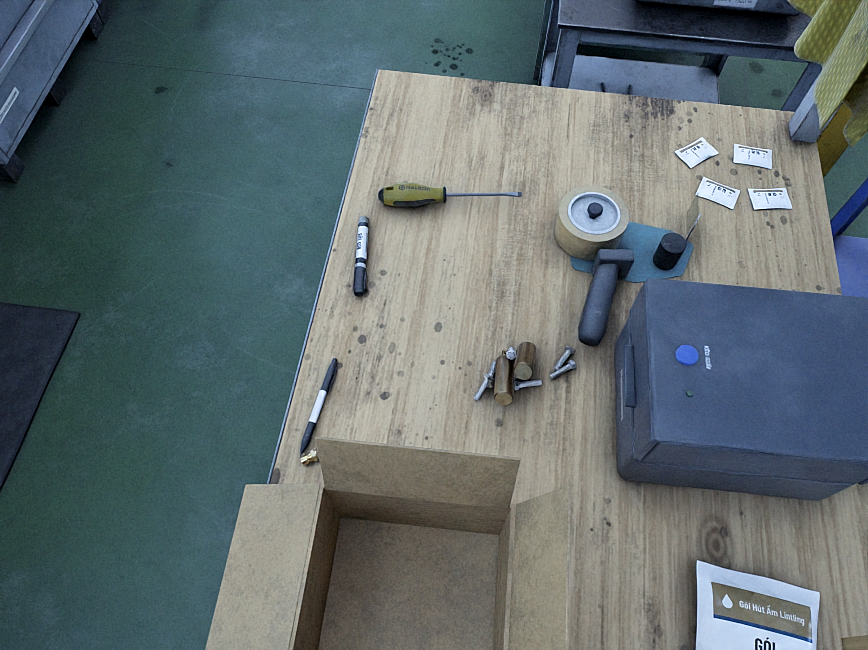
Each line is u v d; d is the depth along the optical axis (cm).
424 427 86.9
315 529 66.2
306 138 222.3
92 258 199.7
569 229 95.4
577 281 97.4
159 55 240.9
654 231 101.4
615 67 209.8
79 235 203.7
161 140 221.8
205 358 184.2
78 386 180.3
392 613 75.7
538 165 107.7
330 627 75.0
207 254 200.4
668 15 137.0
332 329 93.6
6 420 174.7
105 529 162.6
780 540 80.2
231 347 185.8
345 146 220.6
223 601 66.5
